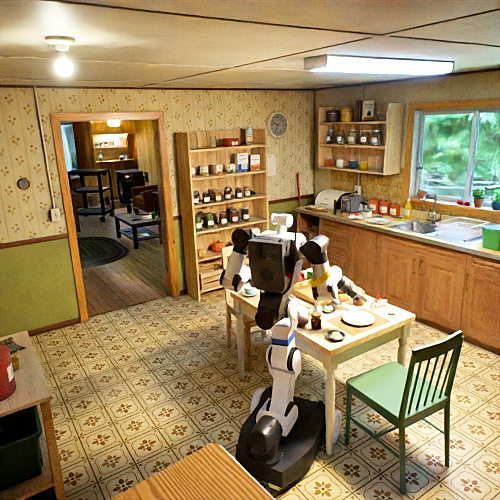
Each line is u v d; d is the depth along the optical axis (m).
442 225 4.106
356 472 2.576
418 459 2.658
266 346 3.996
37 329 4.380
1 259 4.083
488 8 1.506
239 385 3.432
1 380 1.988
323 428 2.745
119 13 1.387
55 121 4.085
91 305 5.036
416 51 2.516
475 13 1.577
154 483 1.566
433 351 2.248
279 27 1.649
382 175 5.044
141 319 4.628
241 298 3.207
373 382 2.653
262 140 5.127
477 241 3.834
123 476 2.606
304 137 5.789
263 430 2.425
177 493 1.522
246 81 4.146
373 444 2.786
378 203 4.998
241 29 1.694
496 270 3.548
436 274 4.011
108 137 11.362
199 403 3.235
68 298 4.495
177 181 4.901
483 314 3.705
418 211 4.702
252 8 1.375
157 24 1.560
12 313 4.231
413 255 4.181
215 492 1.520
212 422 3.030
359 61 2.610
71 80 3.489
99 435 2.950
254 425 2.738
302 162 5.857
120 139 11.541
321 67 2.508
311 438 2.614
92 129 10.824
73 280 4.486
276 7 1.373
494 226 3.619
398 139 4.710
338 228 4.972
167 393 3.367
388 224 4.533
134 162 11.866
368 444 2.787
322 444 2.798
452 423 2.952
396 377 2.697
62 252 4.370
